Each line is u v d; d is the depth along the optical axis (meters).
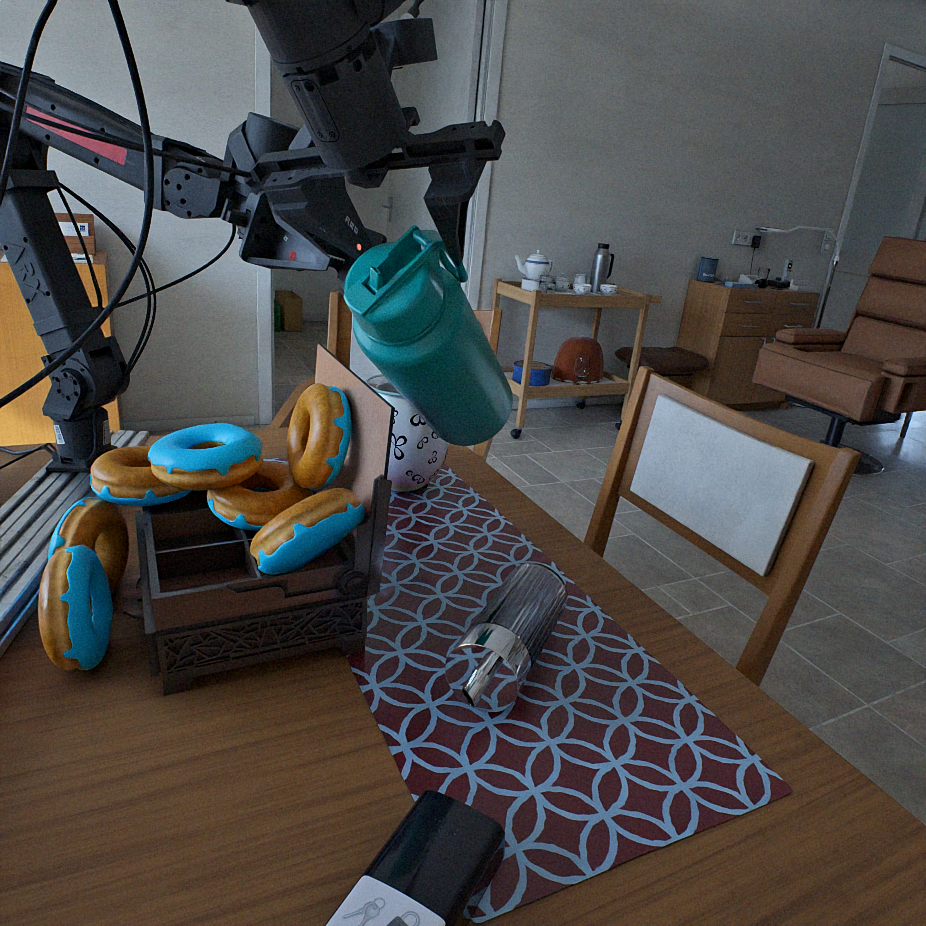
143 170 0.655
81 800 0.420
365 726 0.506
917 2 4.063
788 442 0.972
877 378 3.008
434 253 0.461
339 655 0.580
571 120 3.381
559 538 0.819
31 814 0.406
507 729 0.515
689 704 0.559
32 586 0.586
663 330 4.158
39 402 2.423
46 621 0.479
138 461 0.645
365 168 0.411
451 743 0.497
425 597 0.672
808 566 0.906
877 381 3.011
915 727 1.658
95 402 0.766
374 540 0.543
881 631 2.059
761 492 0.994
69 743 0.461
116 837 0.399
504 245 3.483
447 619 0.642
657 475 1.181
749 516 1.012
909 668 1.890
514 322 3.681
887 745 1.592
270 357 3.168
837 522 2.810
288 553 0.495
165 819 0.414
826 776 0.496
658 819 0.448
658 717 0.542
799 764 0.506
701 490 1.106
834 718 1.671
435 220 0.419
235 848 0.401
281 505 0.585
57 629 0.481
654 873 0.411
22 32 2.335
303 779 0.455
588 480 2.993
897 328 3.464
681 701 0.562
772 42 3.716
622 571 2.271
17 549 0.627
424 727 0.509
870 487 3.238
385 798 0.447
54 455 0.801
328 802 0.439
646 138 3.604
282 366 4.298
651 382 1.195
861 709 1.710
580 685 0.570
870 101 4.197
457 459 1.029
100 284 2.369
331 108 0.367
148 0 2.462
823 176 4.260
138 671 0.536
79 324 0.750
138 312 2.860
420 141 0.398
